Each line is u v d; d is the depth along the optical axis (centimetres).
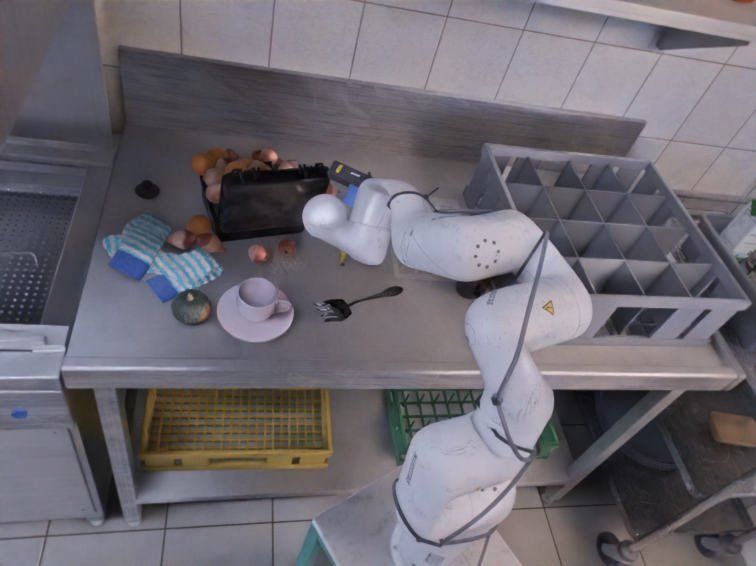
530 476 182.7
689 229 146.3
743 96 169.4
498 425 71.4
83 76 128.1
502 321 65.5
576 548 191.9
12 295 119.6
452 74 151.5
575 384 127.5
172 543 165.7
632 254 148.1
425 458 73.3
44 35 83.3
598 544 193.8
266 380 110.0
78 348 104.5
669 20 114.9
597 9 111.2
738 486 142.9
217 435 168.4
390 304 128.0
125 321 110.2
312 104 150.2
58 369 102.7
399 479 82.4
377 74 148.7
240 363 107.3
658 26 149.1
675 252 170.1
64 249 119.7
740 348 149.2
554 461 188.2
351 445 175.7
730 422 171.2
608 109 166.5
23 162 139.1
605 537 188.8
